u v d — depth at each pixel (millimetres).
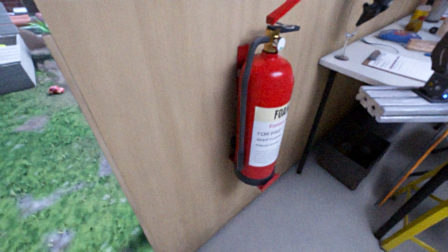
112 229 1046
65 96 1966
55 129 1609
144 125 454
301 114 1051
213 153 685
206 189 766
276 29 437
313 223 1086
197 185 712
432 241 1039
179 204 693
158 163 538
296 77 825
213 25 452
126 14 332
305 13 661
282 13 424
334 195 1215
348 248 998
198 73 487
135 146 464
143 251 973
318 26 754
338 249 993
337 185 1268
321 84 1043
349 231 1059
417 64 834
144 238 1016
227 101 607
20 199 1166
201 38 447
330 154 1275
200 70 487
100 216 1095
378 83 738
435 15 1327
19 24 3188
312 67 881
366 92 590
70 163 1360
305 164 1390
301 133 1191
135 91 403
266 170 630
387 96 574
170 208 669
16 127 1618
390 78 748
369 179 1307
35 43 2823
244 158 613
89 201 1159
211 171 730
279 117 511
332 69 898
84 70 330
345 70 813
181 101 492
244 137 569
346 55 911
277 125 525
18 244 996
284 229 1059
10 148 1452
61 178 1271
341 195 1216
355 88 1546
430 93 555
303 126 1157
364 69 803
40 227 1052
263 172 631
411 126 1726
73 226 1055
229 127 676
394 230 1070
